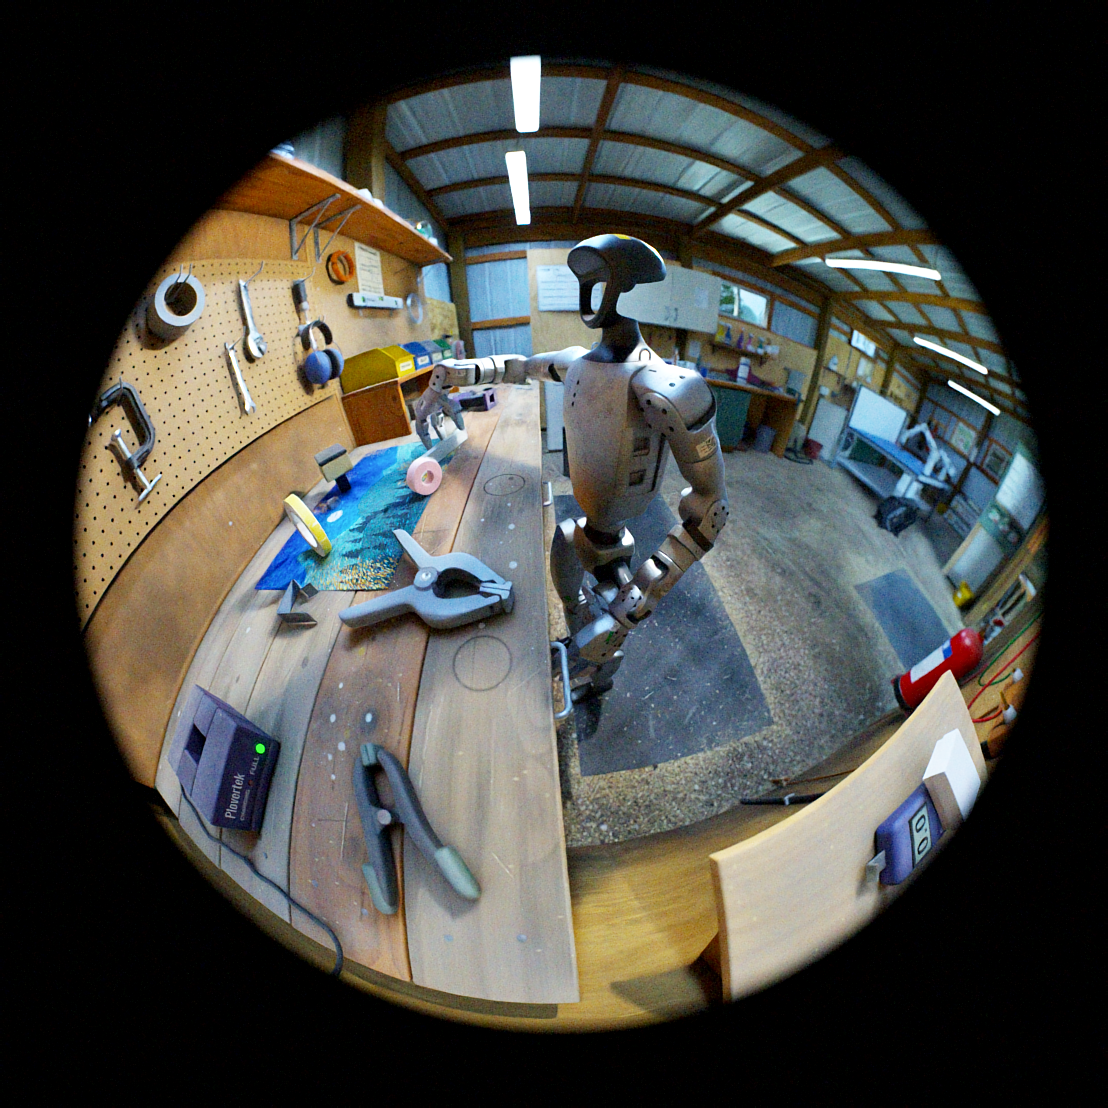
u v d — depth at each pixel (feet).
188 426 0.549
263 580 1.077
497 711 0.723
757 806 1.649
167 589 0.489
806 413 9.402
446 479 1.774
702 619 4.135
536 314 7.097
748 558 5.108
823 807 0.278
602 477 1.371
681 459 1.076
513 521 1.396
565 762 2.716
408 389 3.762
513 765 0.603
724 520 1.245
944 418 5.609
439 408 1.906
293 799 0.377
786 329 7.243
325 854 0.279
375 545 1.281
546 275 6.146
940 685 0.318
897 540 5.280
